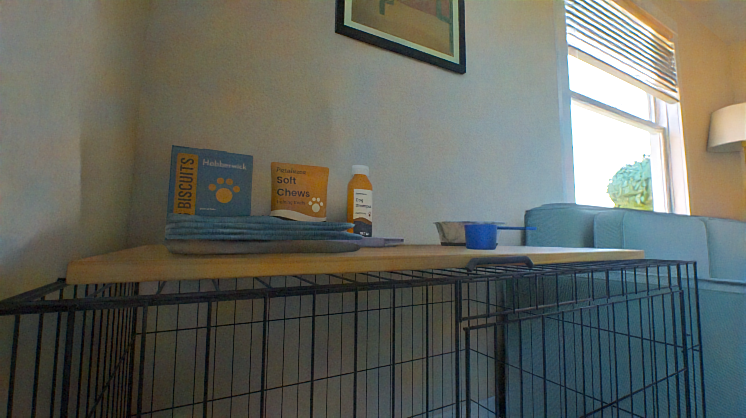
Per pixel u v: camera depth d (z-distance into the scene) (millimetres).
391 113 1033
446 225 844
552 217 1048
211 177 652
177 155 623
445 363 1056
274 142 850
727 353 600
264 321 229
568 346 862
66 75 320
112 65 481
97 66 412
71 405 389
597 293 808
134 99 659
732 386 591
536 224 1096
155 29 740
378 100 1014
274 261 307
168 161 733
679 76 2164
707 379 622
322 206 778
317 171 794
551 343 903
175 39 758
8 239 236
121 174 590
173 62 753
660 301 696
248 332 784
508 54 1335
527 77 1383
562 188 1438
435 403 1025
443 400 1040
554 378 889
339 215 921
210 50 793
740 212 2611
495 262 419
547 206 1084
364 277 942
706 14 2445
